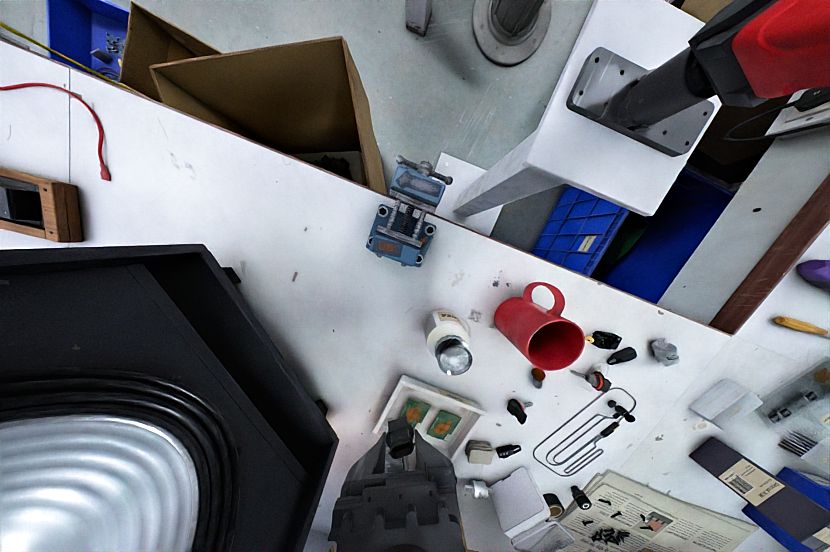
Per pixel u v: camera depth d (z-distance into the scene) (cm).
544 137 26.8
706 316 40.3
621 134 26.9
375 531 10.8
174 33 75.9
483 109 98.1
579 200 94.2
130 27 70.6
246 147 27.7
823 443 42.6
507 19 83.1
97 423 14.7
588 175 28.0
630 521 46.6
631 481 43.7
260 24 88.9
